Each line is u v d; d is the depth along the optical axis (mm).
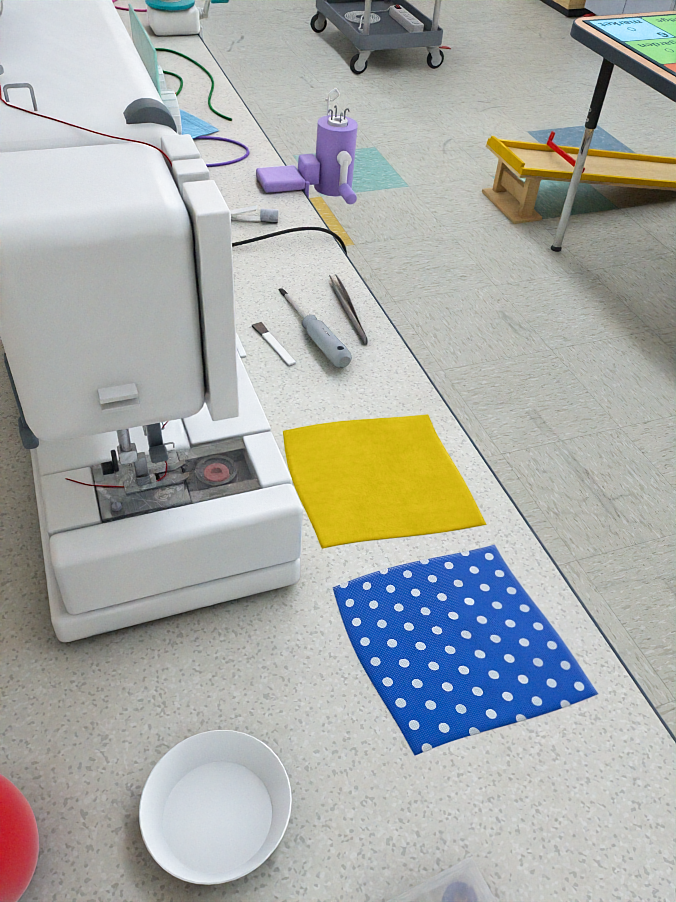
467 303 2156
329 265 856
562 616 549
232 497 495
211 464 521
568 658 525
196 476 511
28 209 331
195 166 373
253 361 730
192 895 413
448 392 1881
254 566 515
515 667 518
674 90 1711
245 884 418
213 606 538
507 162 2419
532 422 1822
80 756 461
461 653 523
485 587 562
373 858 431
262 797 447
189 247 354
